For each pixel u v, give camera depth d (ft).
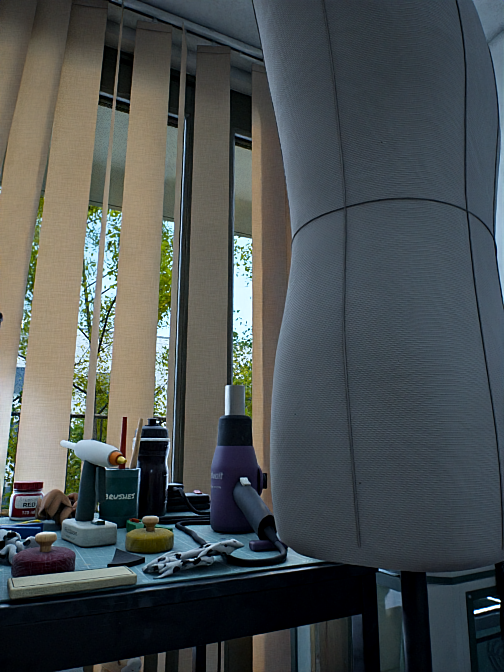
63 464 4.060
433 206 1.314
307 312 1.352
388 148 1.329
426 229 1.289
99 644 1.456
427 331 1.191
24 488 2.914
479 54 1.472
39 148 4.538
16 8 4.772
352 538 1.183
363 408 1.202
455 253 1.301
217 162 5.457
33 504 2.908
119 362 4.545
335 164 1.391
